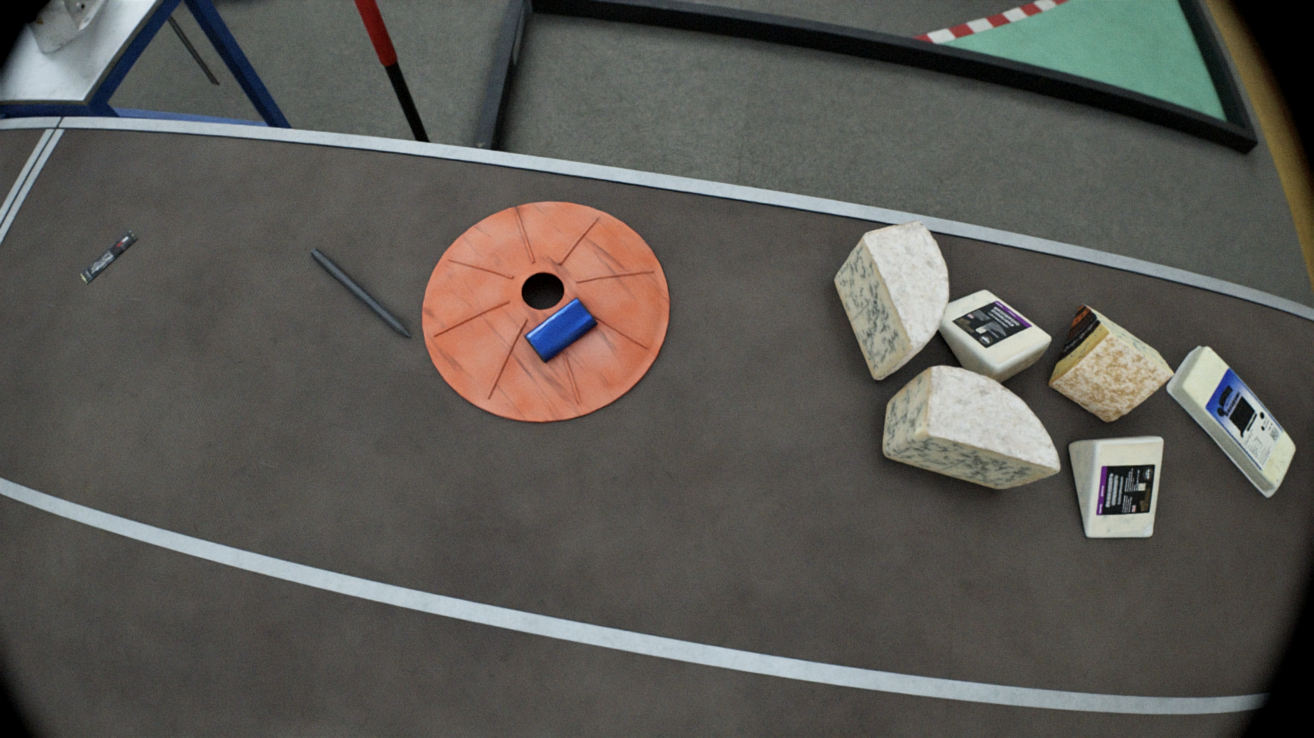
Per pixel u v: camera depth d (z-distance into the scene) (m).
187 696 0.501
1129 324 0.645
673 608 0.538
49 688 0.493
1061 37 1.922
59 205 0.690
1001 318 0.613
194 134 0.729
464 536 0.558
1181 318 0.649
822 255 0.668
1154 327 0.644
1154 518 0.568
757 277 0.658
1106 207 1.671
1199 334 0.643
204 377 0.610
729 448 0.590
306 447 0.585
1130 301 0.656
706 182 0.700
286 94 1.781
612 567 0.550
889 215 0.688
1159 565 0.551
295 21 1.901
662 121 1.743
